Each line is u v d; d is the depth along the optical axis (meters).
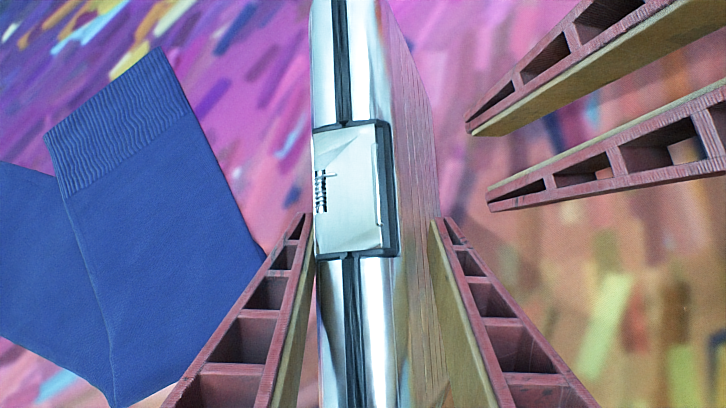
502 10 0.173
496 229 0.158
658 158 0.074
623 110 0.154
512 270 0.154
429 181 0.139
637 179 0.066
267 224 0.185
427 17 0.182
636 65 0.077
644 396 0.136
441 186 0.167
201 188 0.194
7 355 0.212
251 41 0.206
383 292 0.089
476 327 0.071
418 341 0.097
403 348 0.089
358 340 0.087
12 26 0.258
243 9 0.211
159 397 0.184
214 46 0.212
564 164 0.076
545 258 0.152
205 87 0.208
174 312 0.185
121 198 0.205
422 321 0.103
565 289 0.148
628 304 0.142
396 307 0.090
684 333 0.136
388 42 0.104
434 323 0.118
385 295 0.089
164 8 0.226
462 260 0.096
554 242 0.152
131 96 0.218
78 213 0.210
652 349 0.138
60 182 0.219
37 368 0.206
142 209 0.200
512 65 0.168
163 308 0.187
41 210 0.221
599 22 0.075
